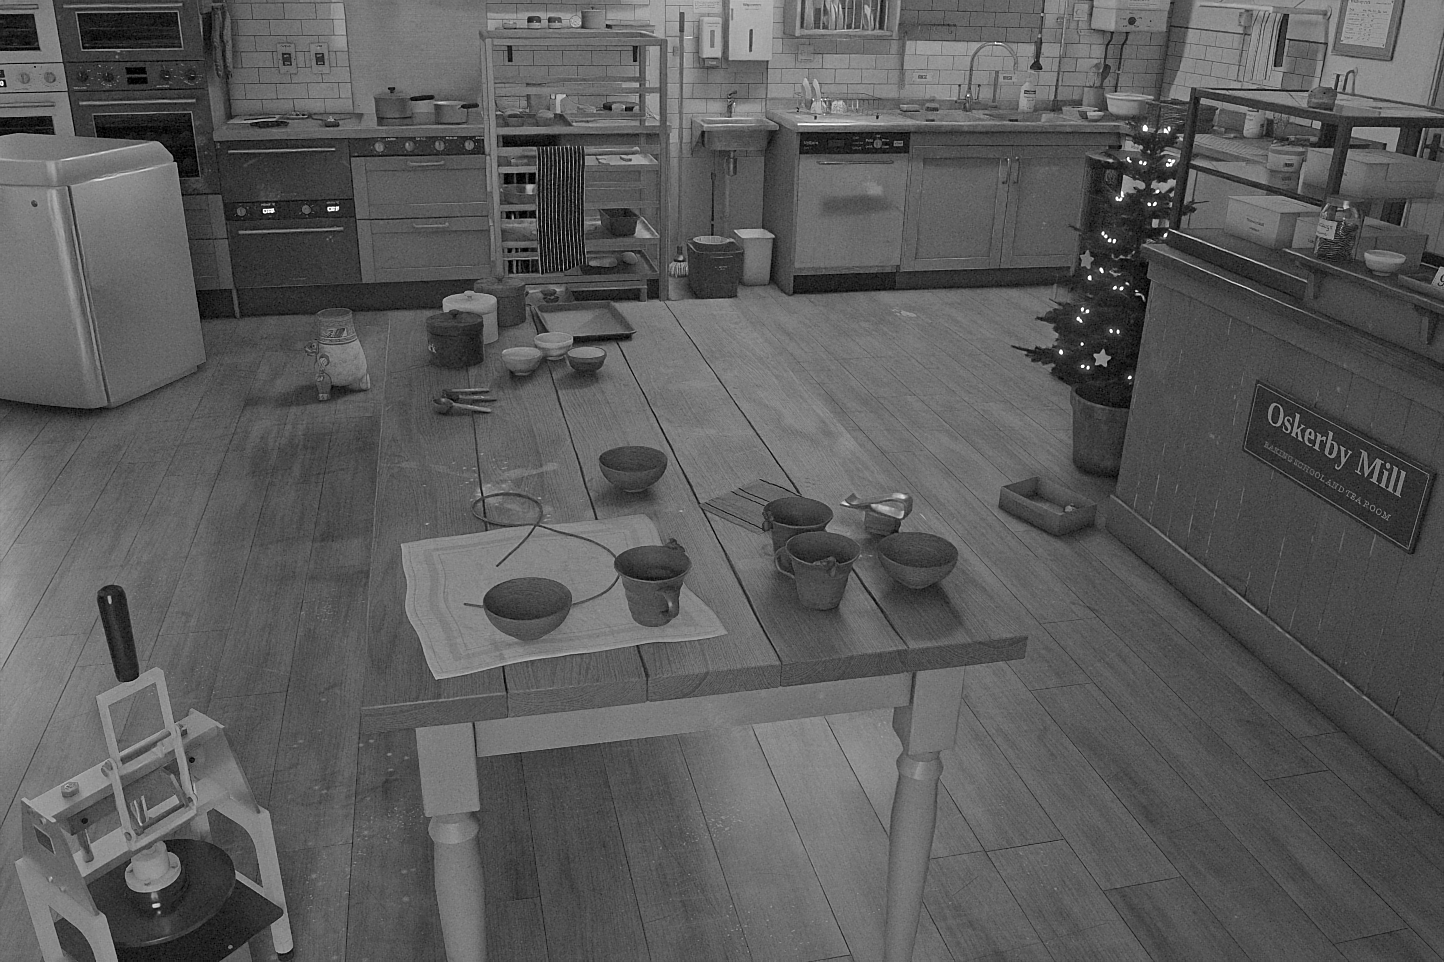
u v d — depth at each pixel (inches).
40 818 68.07
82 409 181.28
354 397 188.62
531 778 102.47
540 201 164.39
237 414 180.67
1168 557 137.53
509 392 99.27
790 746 107.57
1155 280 136.07
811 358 212.25
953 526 150.38
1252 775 104.78
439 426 91.83
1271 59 226.38
